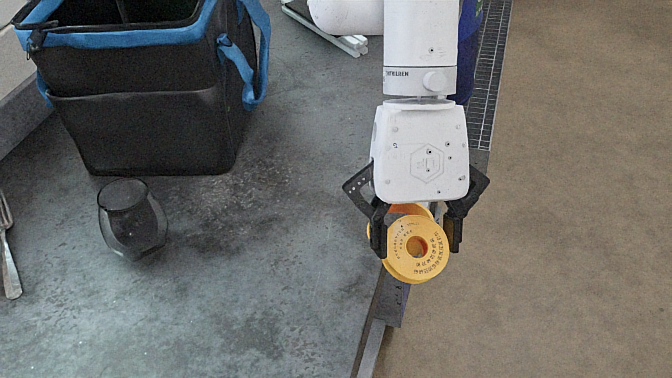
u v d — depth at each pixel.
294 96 1.050
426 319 1.773
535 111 2.507
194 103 0.810
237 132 0.932
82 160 0.892
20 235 0.828
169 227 0.827
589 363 1.646
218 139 0.857
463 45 2.107
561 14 3.115
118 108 0.817
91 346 0.691
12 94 0.963
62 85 0.795
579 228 2.013
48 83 0.798
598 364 1.643
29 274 0.775
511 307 1.792
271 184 0.883
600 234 1.989
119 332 0.703
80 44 0.740
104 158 0.882
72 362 0.677
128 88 0.804
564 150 2.314
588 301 1.796
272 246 0.792
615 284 1.838
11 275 0.761
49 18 0.818
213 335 0.694
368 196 0.855
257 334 0.693
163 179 0.902
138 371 0.664
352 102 1.029
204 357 0.674
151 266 0.776
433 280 1.878
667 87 2.591
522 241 1.981
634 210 2.063
